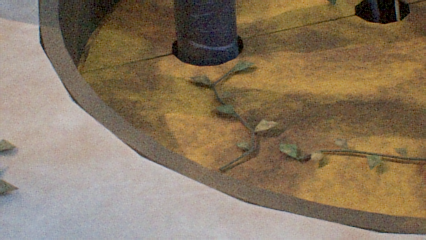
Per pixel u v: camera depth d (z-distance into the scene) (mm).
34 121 823
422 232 705
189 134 960
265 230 714
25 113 832
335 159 921
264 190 746
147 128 971
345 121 962
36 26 931
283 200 737
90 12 1094
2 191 747
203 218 727
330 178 902
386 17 1303
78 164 779
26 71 877
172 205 739
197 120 976
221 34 1033
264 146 941
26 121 824
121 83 1028
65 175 770
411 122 956
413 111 968
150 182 759
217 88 1013
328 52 1050
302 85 1009
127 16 1123
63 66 881
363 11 1296
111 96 1013
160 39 1085
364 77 1013
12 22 938
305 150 933
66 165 779
